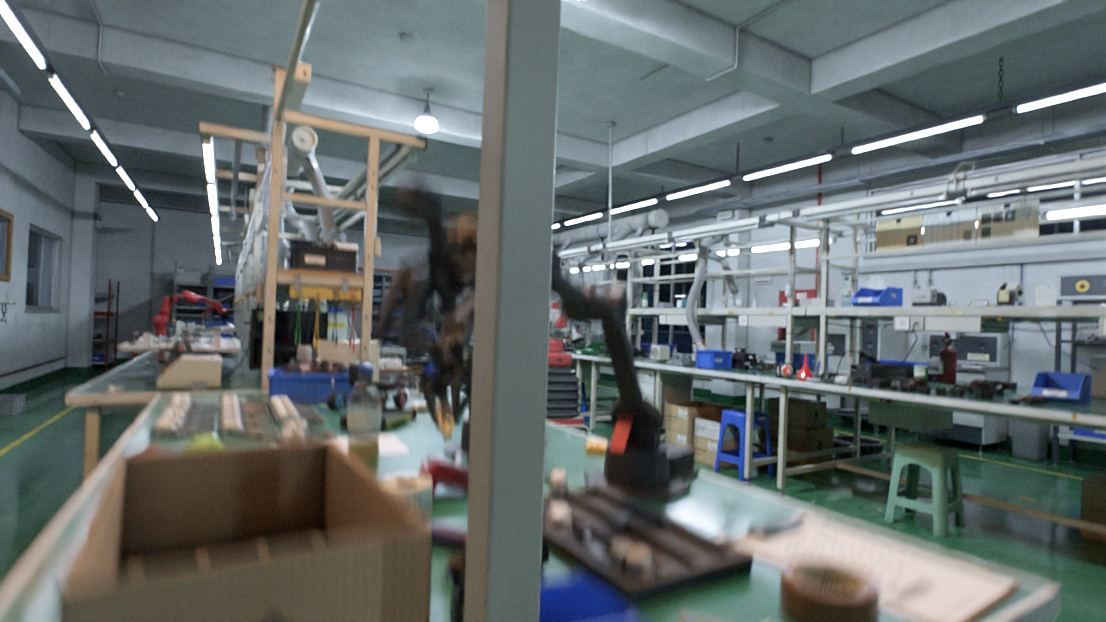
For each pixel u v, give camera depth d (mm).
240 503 737
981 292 6116
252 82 5321
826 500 3888
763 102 5370
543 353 379
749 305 8838
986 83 5256
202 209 11806
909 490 3685
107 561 517
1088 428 2577
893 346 6606
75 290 9213
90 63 4803
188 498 705
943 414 4256
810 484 4288
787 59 4769
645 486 1114
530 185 374
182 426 1512
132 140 7222
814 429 4945
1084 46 4524
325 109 5708
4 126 6264
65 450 4444
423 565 475
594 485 1081
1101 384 3311
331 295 2546
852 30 4430
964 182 3133
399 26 4625
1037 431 5366
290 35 4831
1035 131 5755
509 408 366
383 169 3261
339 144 7878
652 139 6765
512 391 368
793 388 3930
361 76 5617
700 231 4881
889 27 4354
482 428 374
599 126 6818
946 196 3226
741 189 8397
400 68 5409
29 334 7410
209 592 389
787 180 8319
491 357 366
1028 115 5811
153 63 4923
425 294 611
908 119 5760
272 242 2424
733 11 4233
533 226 375
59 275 8734
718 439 4680
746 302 8841
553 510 882
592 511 965
